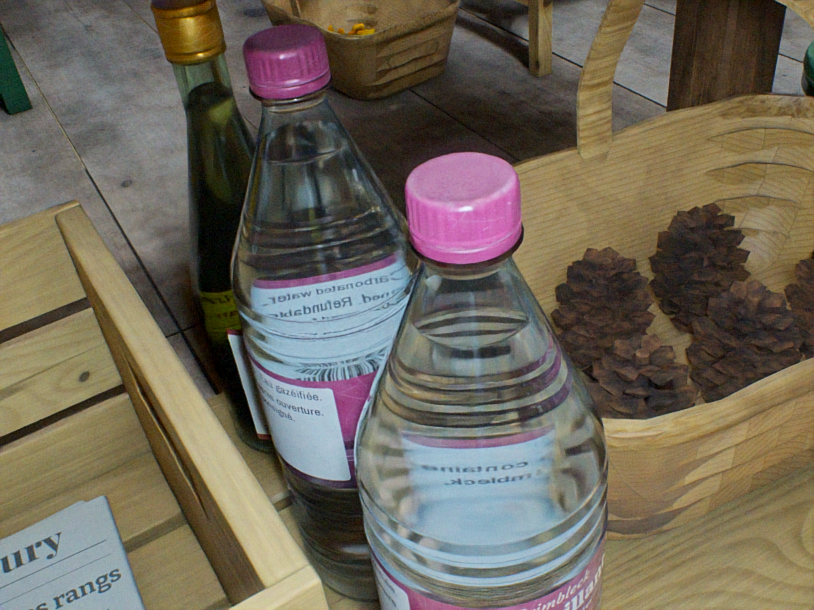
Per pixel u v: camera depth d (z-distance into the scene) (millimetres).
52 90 1720
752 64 769
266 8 1612
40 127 1589
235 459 316
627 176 626
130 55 1827
